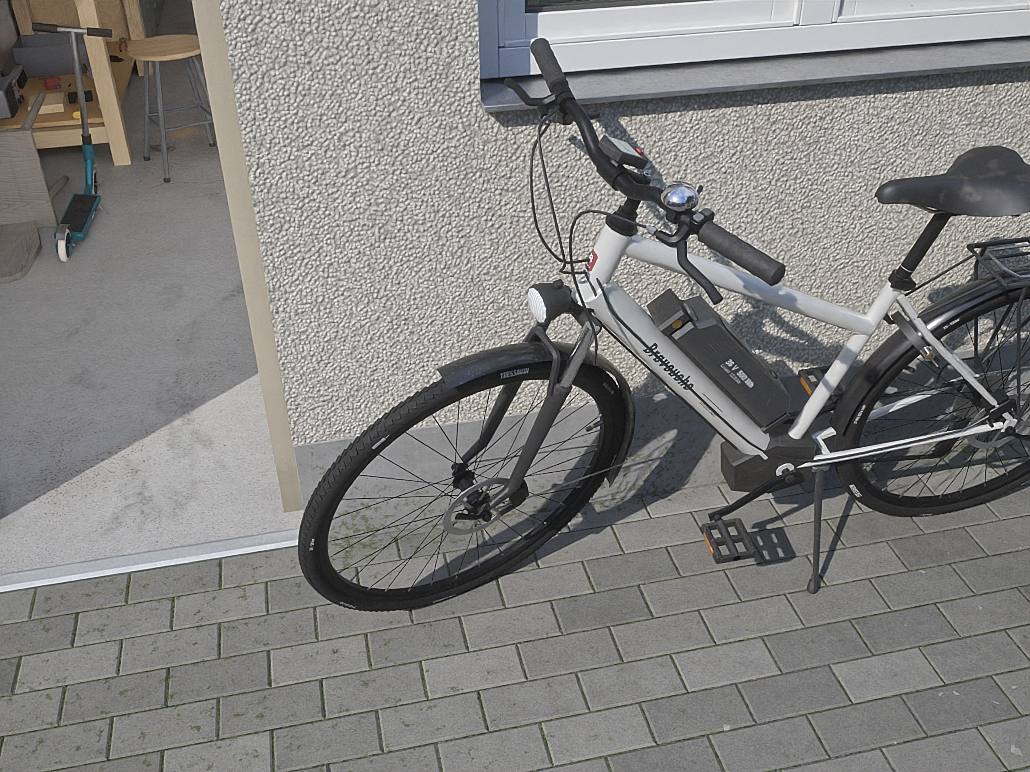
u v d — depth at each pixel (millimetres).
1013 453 2575
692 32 1943
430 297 2025
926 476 2503
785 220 2112
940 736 1873
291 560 2283
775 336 2276
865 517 2380
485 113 1841
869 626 2099
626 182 1493
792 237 2140
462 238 1969
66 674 2019
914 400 2175
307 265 1927
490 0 1826
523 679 1997
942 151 2105
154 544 2331
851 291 2254
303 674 2014
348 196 1870
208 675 2013
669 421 2339
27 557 2300
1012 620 2107
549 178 1940
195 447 2637
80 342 3085
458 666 2025
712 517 2071
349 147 1819
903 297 1851
